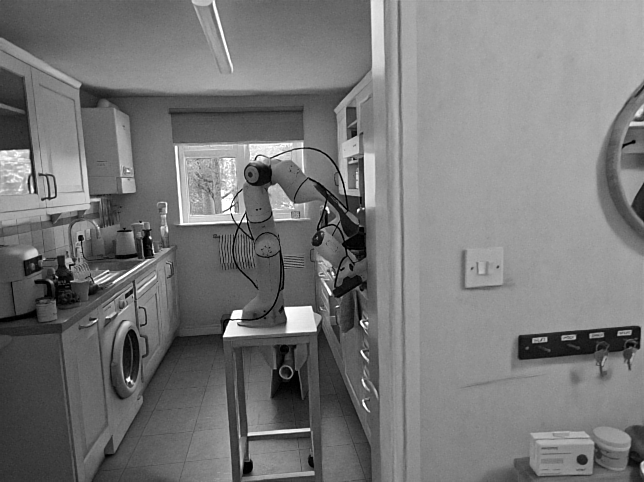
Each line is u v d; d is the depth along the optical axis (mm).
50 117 2457
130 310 2871
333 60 3128
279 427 2699
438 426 1025
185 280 4372
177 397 3135
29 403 1883
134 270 3020
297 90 4087
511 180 975
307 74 3502
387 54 906
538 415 1054
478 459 1048
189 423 2783
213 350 4012
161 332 3585
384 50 907
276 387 3175
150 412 2938
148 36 2499
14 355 1851
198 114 4187
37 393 1882
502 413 1041
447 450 1035
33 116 2271
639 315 1055
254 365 3644
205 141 4219
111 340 2504
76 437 1971
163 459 2422
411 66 901
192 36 2526
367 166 1626
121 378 2508
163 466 2361
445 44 921
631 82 982
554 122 971
